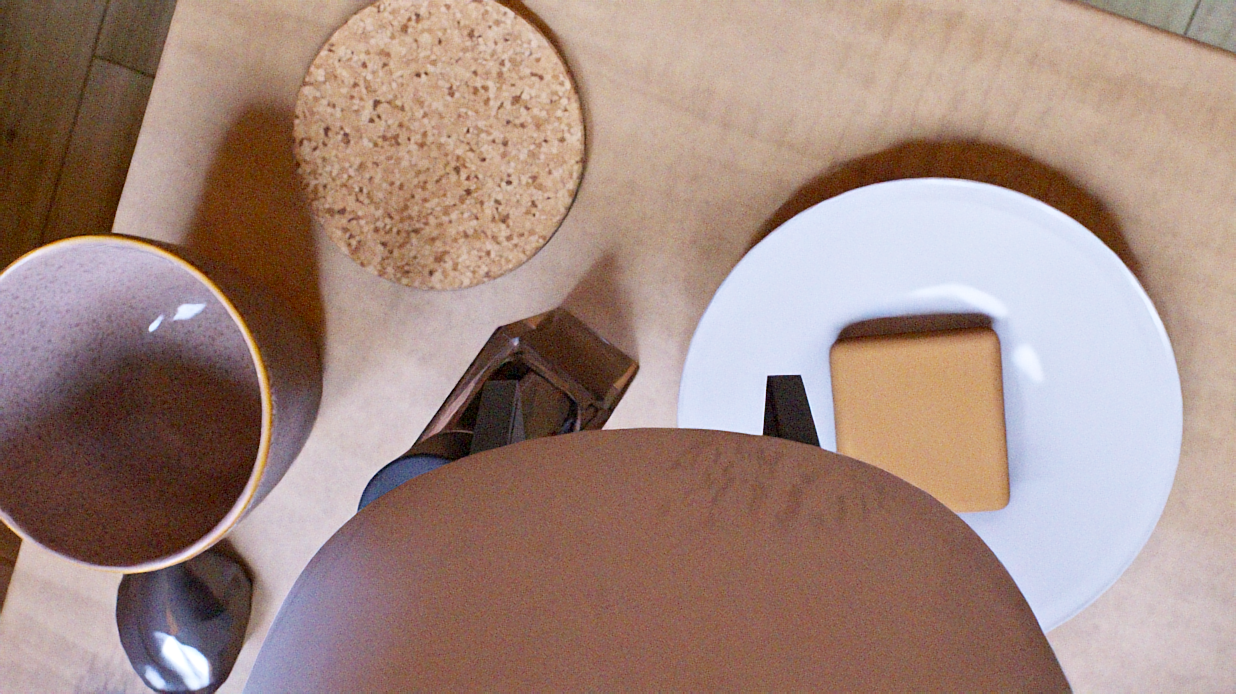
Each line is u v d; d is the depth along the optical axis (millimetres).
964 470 267
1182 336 276
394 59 286
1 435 253
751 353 274
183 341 297
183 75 299
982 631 69
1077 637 287
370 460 304
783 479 76
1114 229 275
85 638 320
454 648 63
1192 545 281
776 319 273
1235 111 269
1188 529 280
